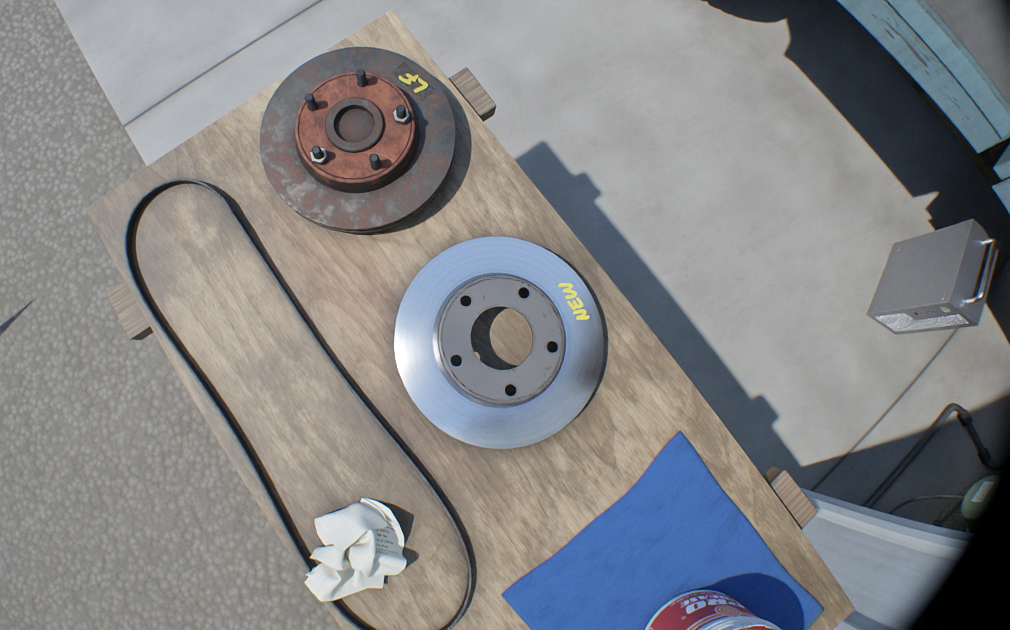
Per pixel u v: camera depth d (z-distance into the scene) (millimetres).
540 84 1703
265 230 840
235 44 1747
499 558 727
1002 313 1511
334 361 789
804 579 709
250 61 1732
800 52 1729
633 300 1542
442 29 1752
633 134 1661
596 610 707
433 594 717
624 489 747
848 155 1641
